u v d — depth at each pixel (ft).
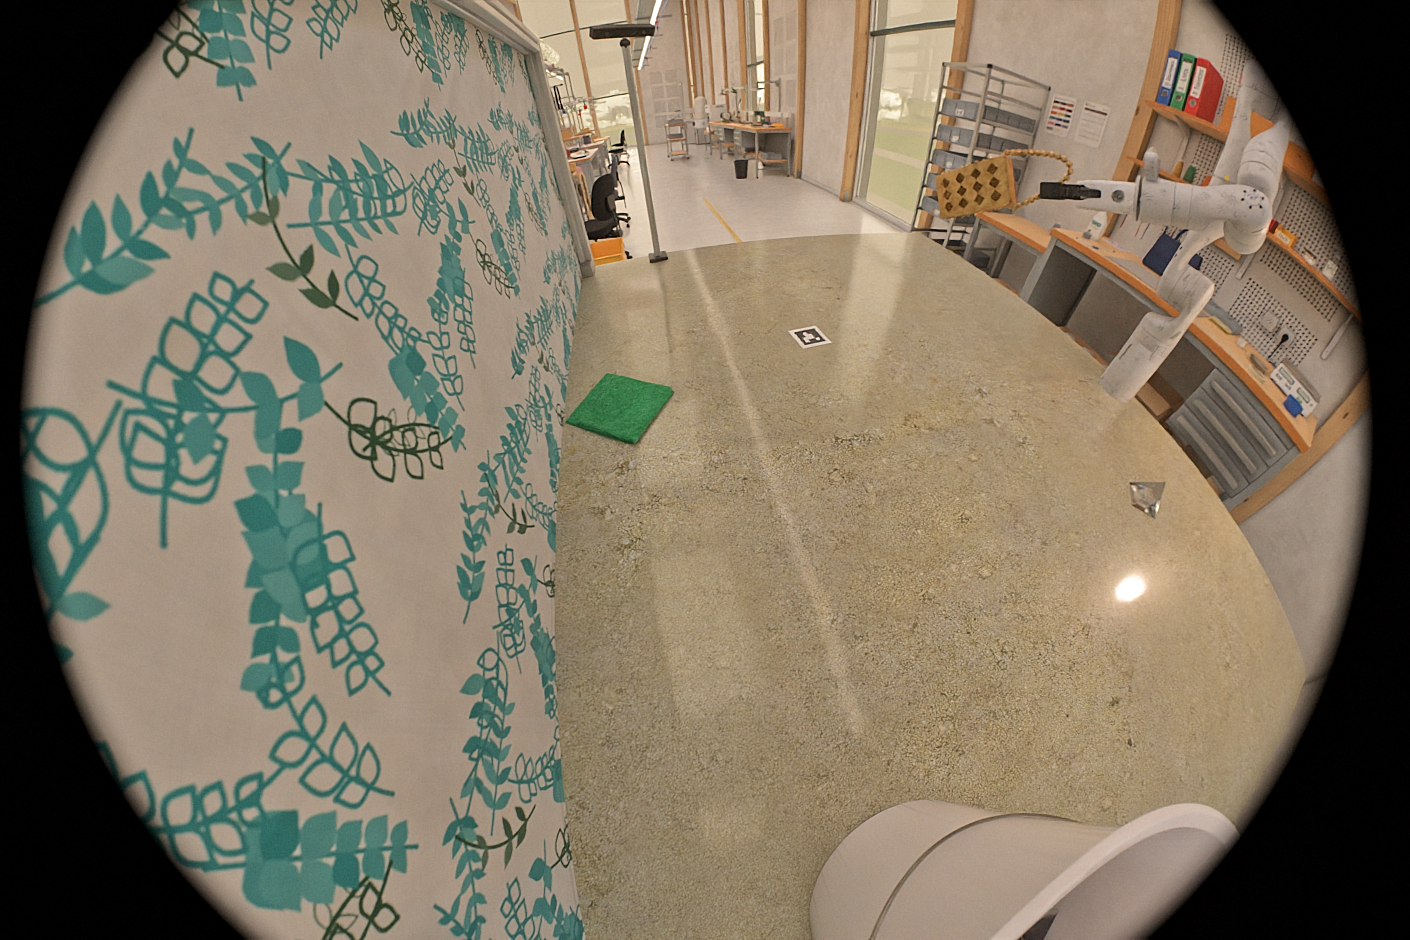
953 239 8.219
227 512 0.263
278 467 0.362
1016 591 1.123
